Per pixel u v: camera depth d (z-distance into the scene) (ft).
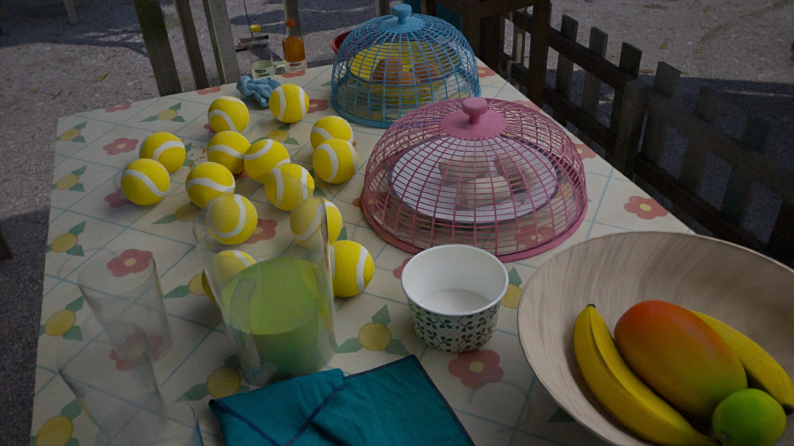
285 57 7.915
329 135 3.338
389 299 2.603
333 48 8.449
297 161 3.486
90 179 3.443
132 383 2.332
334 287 2.518
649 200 3.054
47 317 2.631
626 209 2.997
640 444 1.927
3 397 5.626
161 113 4.014
